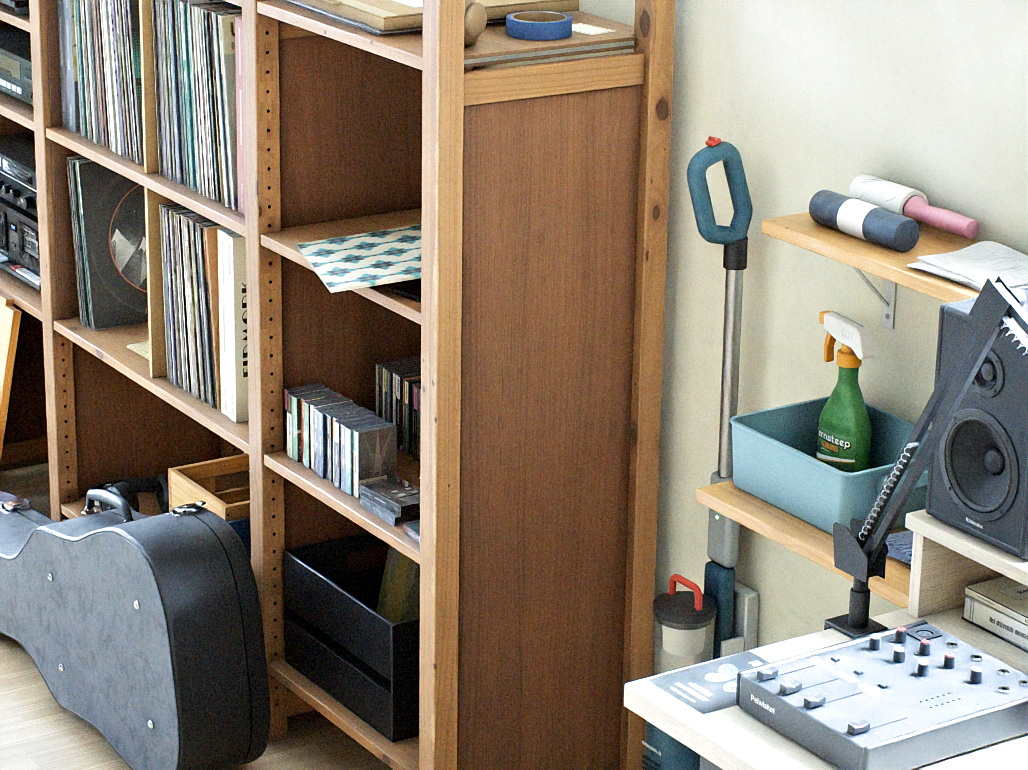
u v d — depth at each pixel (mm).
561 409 3911
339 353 4320
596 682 4100
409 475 4185
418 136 4286
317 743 4433
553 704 4064
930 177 3435
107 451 5105
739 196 3701
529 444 3897
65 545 4363
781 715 2787
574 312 3874
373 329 4343
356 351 4337
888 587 3216
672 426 4027
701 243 3886
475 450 3845
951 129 3385
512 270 3791
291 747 4417
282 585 4362
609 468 3994
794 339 3735
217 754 4191
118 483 4947
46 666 4532
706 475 3972
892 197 3420
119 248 4881
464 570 3896
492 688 3989
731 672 2948
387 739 4121
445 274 3704
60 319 4943
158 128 4472
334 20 3891
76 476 5059
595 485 3988
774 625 3887
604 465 3987
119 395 5085
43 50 4776
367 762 4370
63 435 5019
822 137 3609
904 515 3392
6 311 5073
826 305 3661
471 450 3841
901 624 3082
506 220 3761
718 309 3877
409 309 3785
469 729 3986
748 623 3908
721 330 3879
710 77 3802
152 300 4578
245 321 4363
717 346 3894
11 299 5084
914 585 3094
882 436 3550
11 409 5573
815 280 3673
